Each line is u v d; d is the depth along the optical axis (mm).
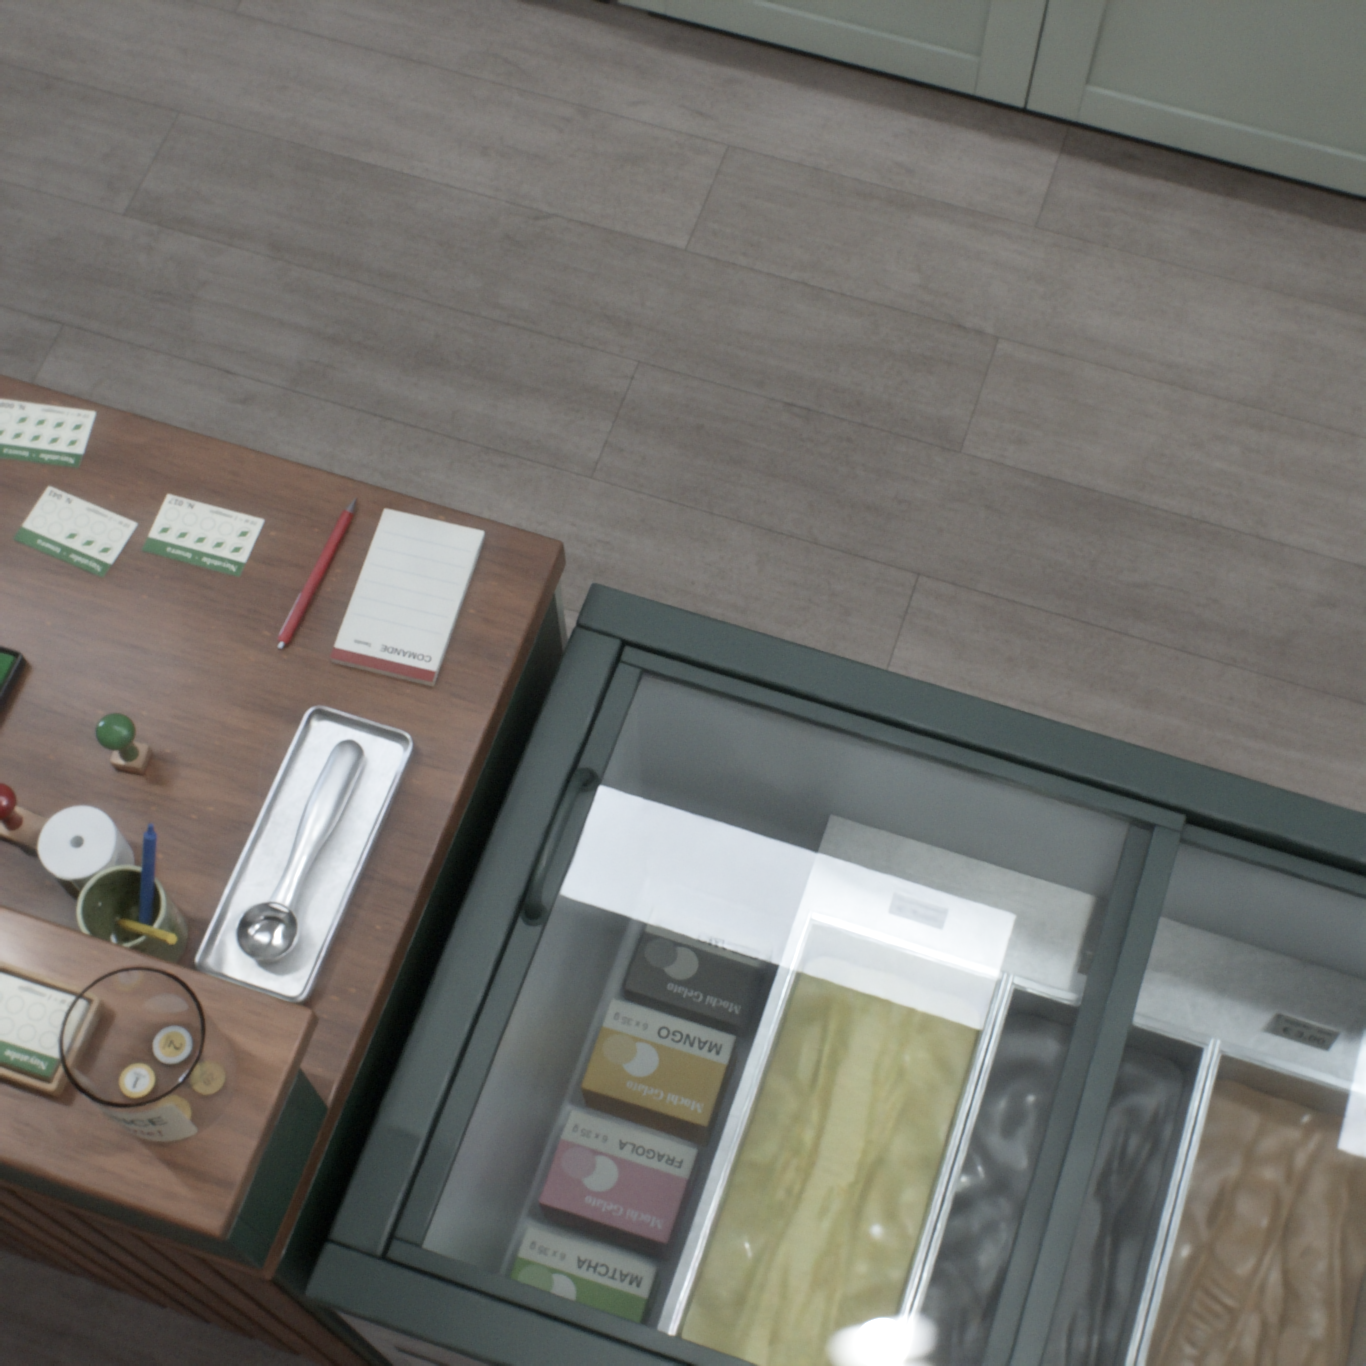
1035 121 3087
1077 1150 1634
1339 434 2872
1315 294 2963
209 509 1789
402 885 1656
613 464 2861
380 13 3177
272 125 3094
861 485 2845
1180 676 2729
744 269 2987
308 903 1646
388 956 1633
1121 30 2799
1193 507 2828
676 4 3023
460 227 3019
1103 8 2764
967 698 1782
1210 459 2858
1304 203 3025
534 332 2947
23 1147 1425
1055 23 2815
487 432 2883
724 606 2774
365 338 2945
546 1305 1591
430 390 2910
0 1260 2443
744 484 2847
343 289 2978
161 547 1775
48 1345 2404
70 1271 2304
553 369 2923
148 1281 2053
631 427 2884
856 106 3101
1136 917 1710
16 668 1718
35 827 1660
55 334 2951
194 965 1631
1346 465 2852
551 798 1748
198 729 1710
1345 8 2643
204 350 2939
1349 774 2673
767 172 3054
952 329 2944
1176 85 2855
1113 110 2925
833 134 3080
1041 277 2978
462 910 1710
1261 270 2980
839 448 2869
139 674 1730
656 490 2845
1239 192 3034
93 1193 1416
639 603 1820
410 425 2888
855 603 2774
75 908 1650
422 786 1689
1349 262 2984
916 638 2753
